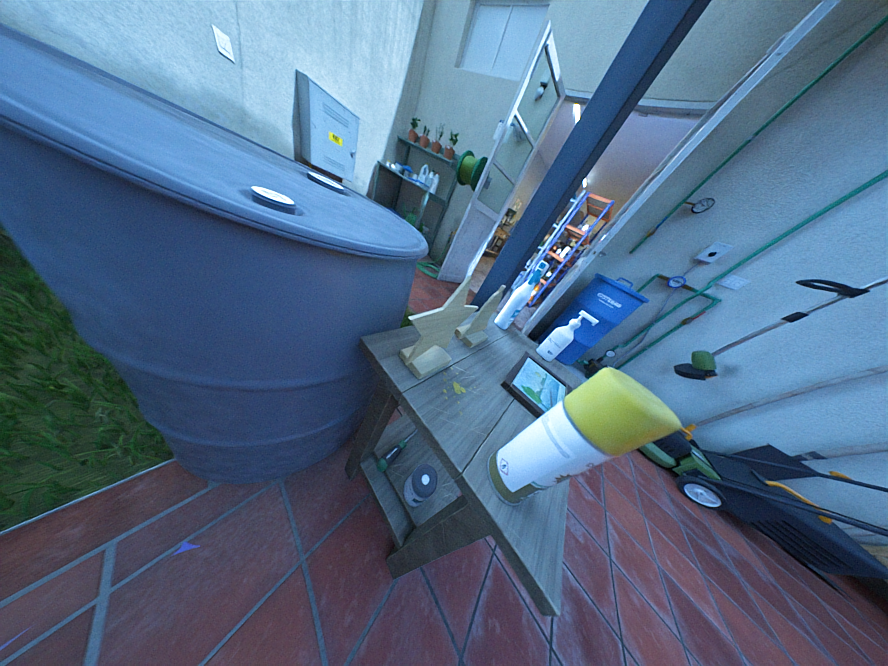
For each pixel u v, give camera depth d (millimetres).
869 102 1220
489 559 632
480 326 494
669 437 1409
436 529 359
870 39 1215
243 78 1897
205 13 1701
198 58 1758
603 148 621
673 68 1497
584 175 654
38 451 490
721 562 1069
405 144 2937
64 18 1526
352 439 707
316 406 405
